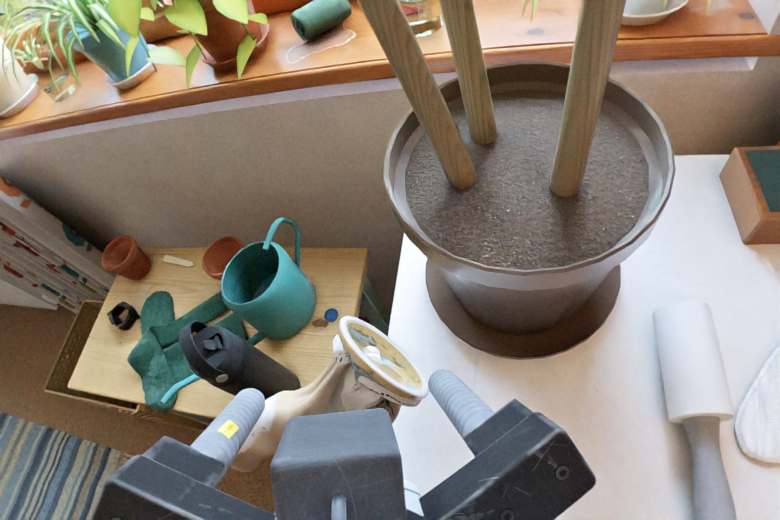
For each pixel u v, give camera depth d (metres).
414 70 0.243
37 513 1.440
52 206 1.110
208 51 0.659
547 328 0.412
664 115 0.586
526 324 0.386
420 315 0.474
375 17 0.216
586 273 0.260
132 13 0.538
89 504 1.417
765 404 0.338
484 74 0.296
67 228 1.043
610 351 0.405
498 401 0.408
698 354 0.337
